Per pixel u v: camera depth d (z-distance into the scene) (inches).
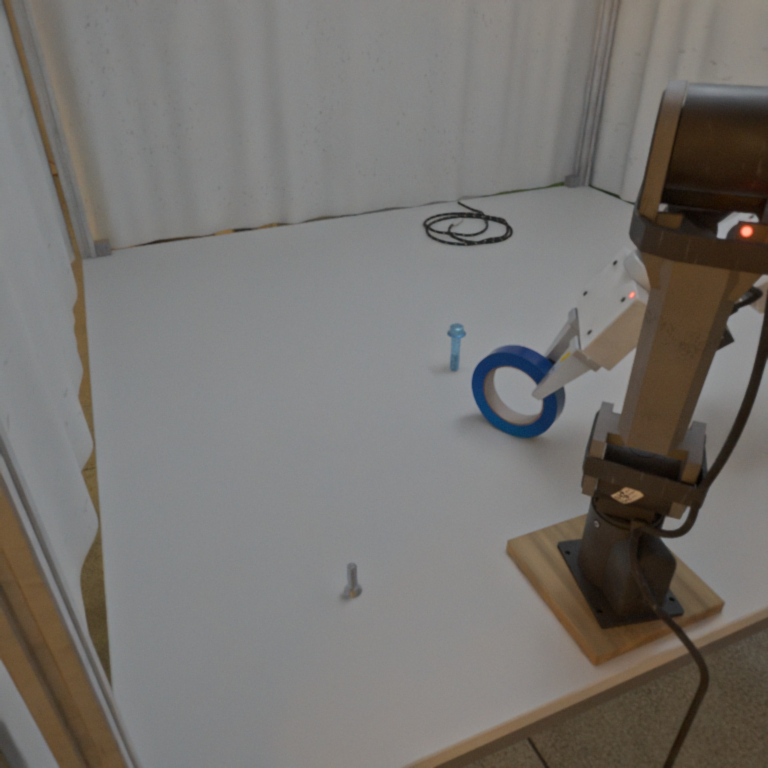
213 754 19.64
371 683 21.53
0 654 11.31
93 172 51.23
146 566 25.79
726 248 14.20
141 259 52.59
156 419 34.11
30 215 32.05
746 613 23.71
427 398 35.53
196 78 50.95
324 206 60.70
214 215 56.90
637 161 62.03
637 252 26.65
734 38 50.28
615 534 22.25
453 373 37.66
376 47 54.78
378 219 60.26
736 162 14.08
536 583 24.49
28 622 11.53
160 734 20.17
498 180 66.02
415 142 60.11
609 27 60.51
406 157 60.68
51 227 42.51
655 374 17.48
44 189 41.97
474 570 25.48
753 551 26.18
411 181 61.92
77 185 49.85
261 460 31.23
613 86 62.69
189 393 36.14
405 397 35.63
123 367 38.53
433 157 62.10
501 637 22.95
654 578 21.83
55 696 12.65
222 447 32.09
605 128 64.89
